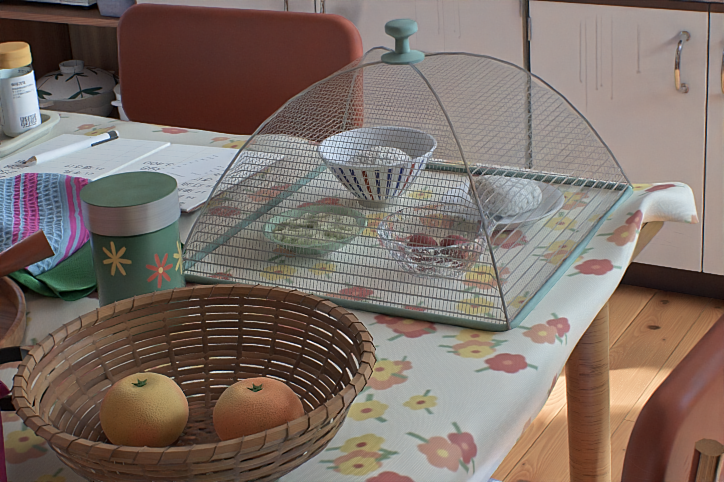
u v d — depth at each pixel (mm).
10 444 1091
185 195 1477
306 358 1119
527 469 2315
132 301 1133
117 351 1126
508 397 1111
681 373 929
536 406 1154
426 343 1198
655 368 2591
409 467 1013
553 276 1284
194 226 1338
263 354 1140
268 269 1355
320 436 985
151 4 1936
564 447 2368
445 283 1229
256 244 1411
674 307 2807
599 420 1526
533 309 1237
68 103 3710
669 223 2751
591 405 1516
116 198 1207
